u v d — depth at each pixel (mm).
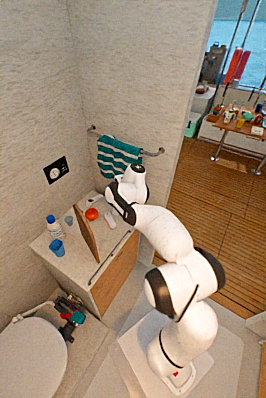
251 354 1368
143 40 654
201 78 5194
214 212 2329
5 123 709
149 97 768
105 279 1117
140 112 833
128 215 583
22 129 774
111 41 716
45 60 739
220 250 1959
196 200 2469
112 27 684
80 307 1469
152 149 921
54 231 1000
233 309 1572
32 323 1076
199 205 2406
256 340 1428
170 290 425
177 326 466
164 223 495
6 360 960
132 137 945
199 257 473
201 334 417
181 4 544
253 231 2140
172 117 766
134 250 1466
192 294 428
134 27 645
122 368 1288
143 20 619
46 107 824
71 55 824
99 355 1344
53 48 746
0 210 839
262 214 2324
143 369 832
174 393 776
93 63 813
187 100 695
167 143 854
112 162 1035
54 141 936
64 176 1099
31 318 1097
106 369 1292
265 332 1372
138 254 1760
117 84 812
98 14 683
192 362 852
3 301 1094
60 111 894
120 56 731
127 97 823
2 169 771
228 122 2442
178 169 2941
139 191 731
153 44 645
